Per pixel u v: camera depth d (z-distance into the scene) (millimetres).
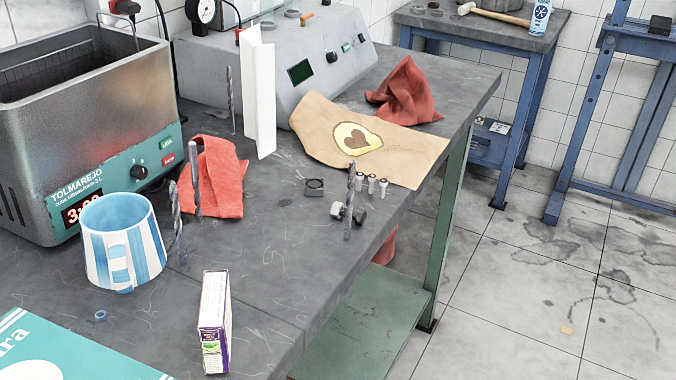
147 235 677
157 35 1115
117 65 723
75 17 936
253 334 638
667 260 2189
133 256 670
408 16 2157
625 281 2075
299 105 1012
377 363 1502
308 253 759
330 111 1036
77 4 931
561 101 2535
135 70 752
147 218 672
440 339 1800
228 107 991
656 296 2017
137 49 808
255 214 826
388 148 993
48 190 684
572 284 2047
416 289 1744
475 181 2596
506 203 2449
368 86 1233
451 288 1997
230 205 819
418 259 2119
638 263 2165
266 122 929
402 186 908
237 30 1018
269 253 755
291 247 768
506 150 2278
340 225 814
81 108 691
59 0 899
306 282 713
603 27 2040
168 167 870
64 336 605
